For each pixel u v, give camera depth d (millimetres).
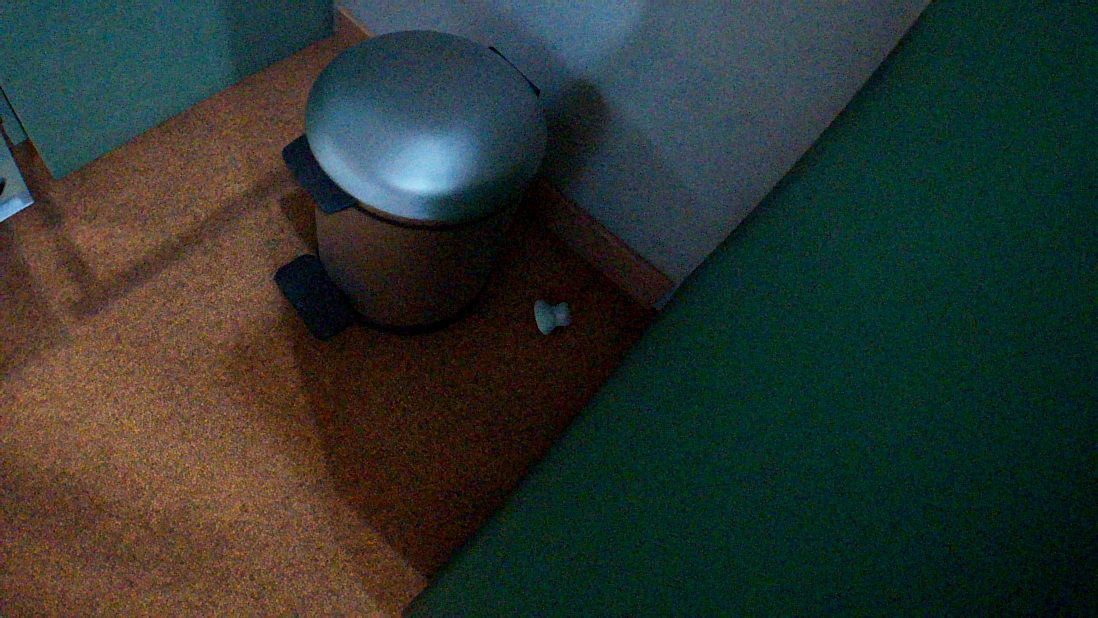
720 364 235
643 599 112
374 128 470
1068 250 76
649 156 626
